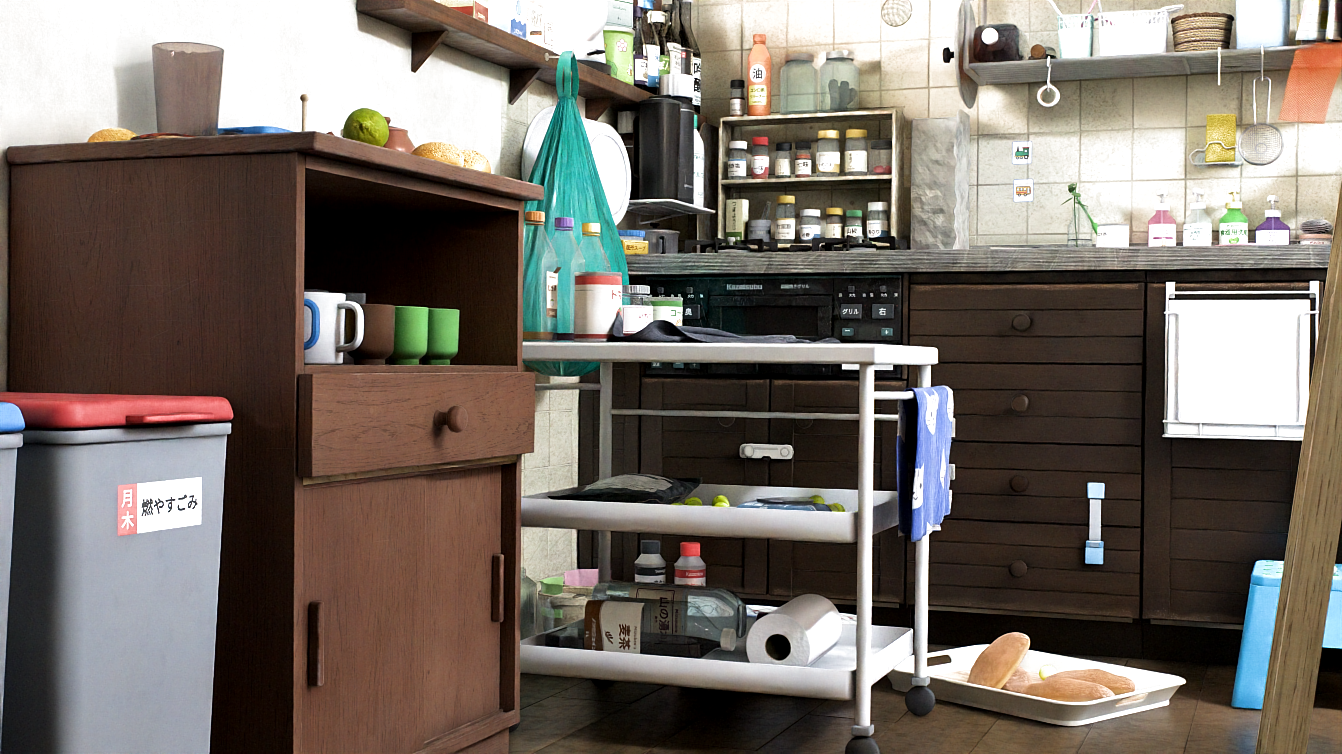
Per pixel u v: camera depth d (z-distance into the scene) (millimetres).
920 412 2363
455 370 2198
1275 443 3086
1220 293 3110
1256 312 3035
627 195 3555
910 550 3337
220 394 1881
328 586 1923
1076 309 3214
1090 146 3761
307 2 2593
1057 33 3785
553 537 3493
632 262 3525
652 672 2438
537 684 2925
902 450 2394
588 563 3596
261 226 1859
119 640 1595
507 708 2386
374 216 2458
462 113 3083
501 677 2389
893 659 2567
